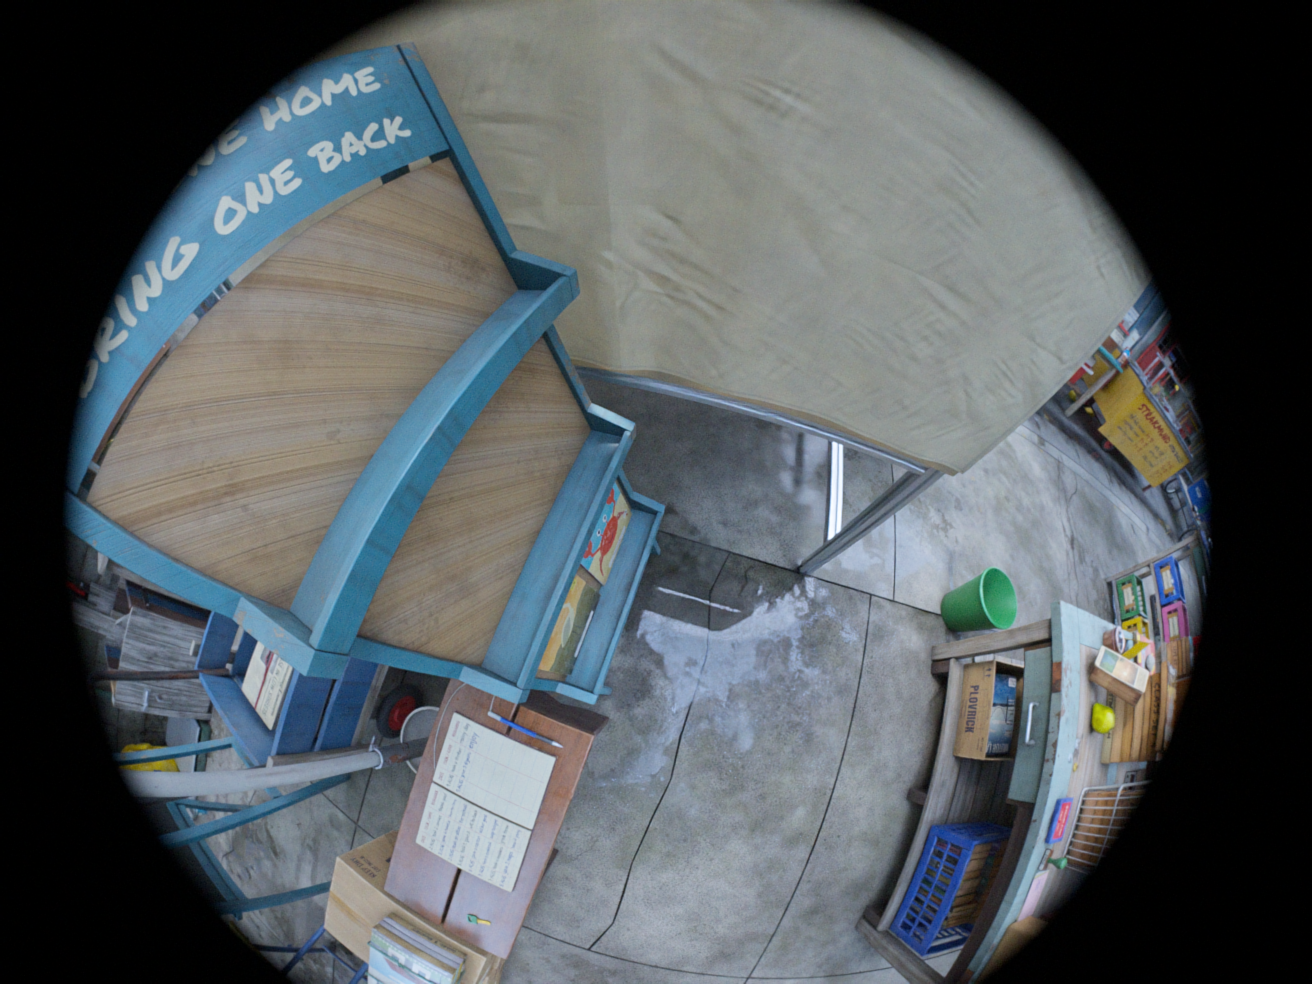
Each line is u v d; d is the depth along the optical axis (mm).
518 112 193
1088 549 1044
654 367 523
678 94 164
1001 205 123
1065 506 1173
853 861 665
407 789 798
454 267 282
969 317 240
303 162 96
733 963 529
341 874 350
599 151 229
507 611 487
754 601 1061
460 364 310
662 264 355
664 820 786
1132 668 249
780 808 780
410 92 123
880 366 361
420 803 455
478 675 408
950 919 312
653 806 806
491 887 390
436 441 251
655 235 320
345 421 232
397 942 257
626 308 422
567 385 529
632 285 388
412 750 606
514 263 339
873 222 215
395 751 552
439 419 248
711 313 395
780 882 666
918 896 463
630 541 836
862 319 320
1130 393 890
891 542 1129
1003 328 222
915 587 1049
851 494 1219
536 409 474
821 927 561
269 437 171
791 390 461
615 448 605
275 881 486
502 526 459
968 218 157
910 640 970
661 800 815
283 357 164
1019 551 1078
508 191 288
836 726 876
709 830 766
